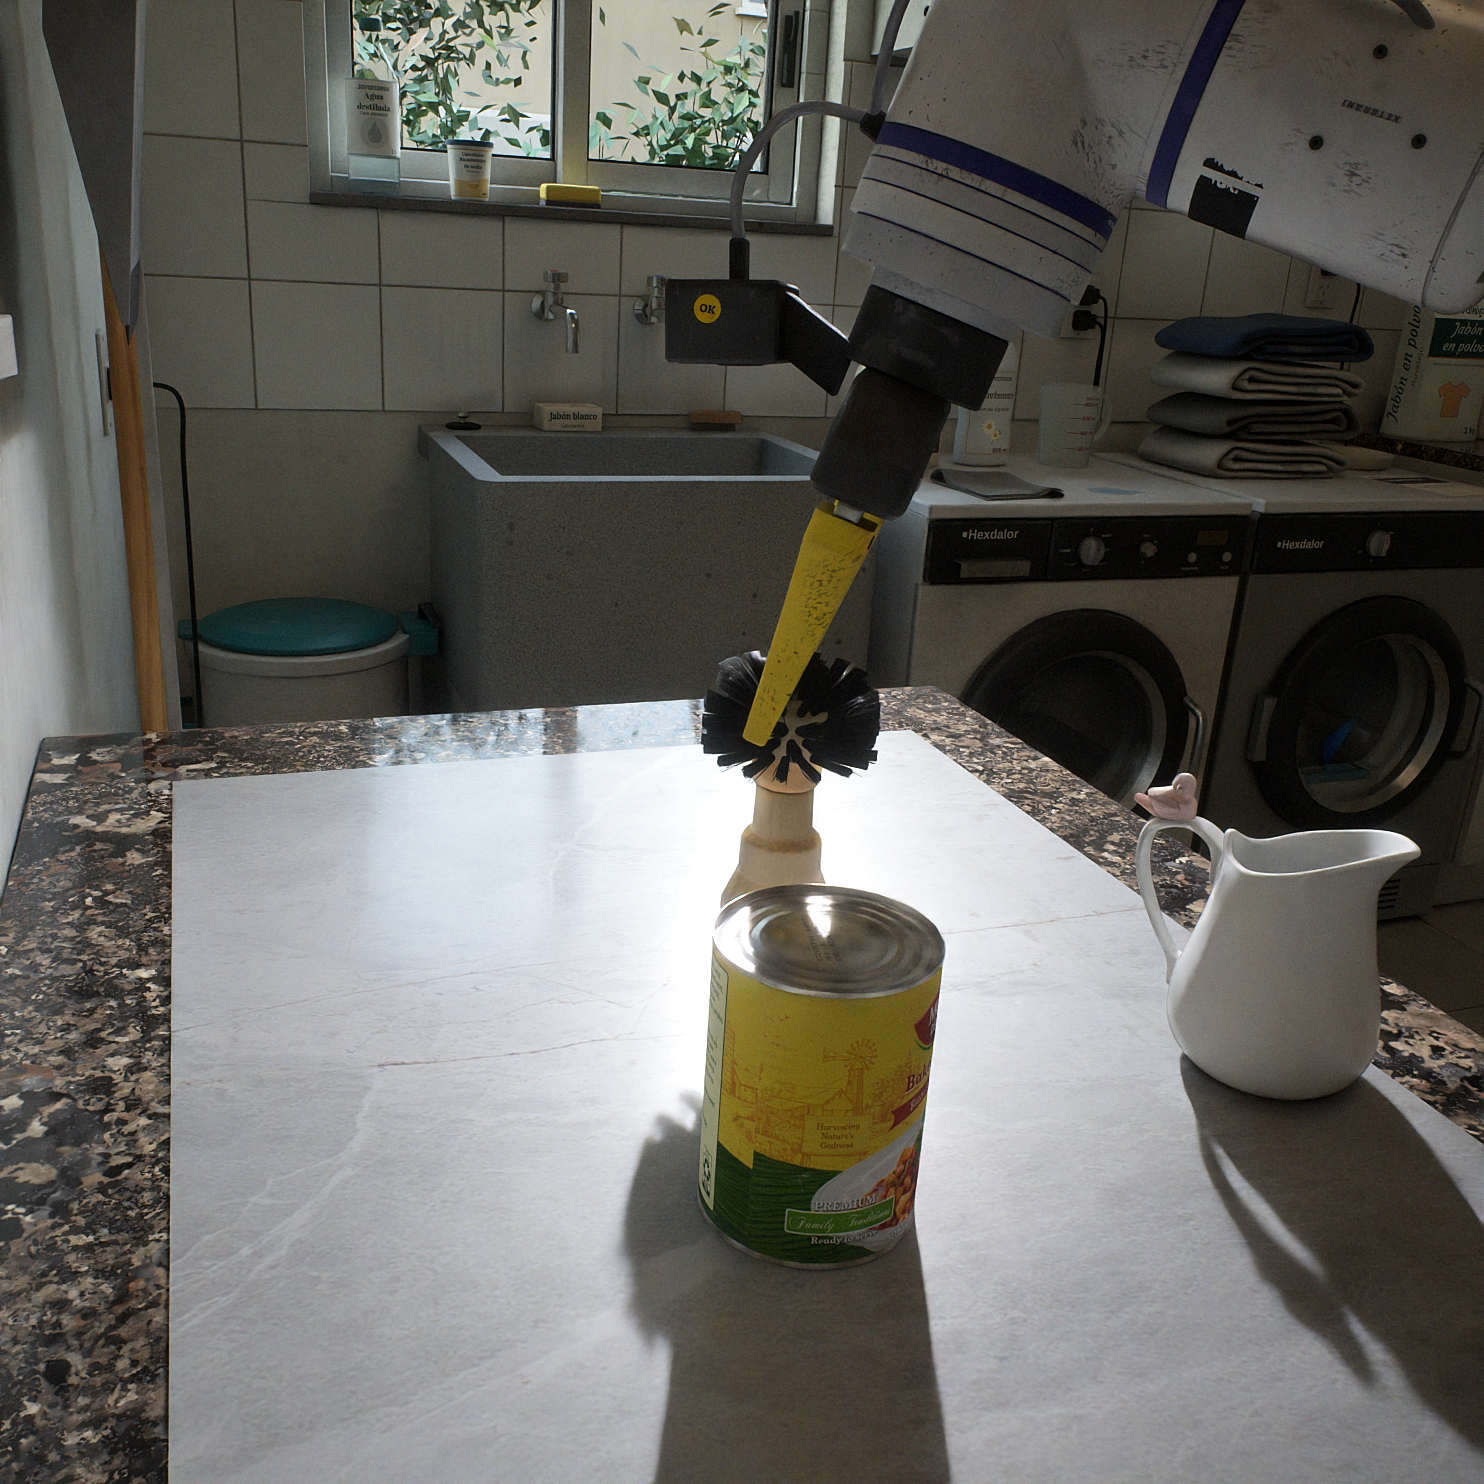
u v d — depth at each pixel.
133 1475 0.374
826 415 2.675
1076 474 2.513
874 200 0.544
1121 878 0.770
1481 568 2.583
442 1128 0.521
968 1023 0.614
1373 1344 0.444
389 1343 0.421
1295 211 0.505
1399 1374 0.433
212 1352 0.413
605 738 0.932
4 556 0.775
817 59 2.522
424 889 0.705
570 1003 0.610
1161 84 0.498
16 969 0.613
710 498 2.052
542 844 0.764
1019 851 0.792
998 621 2.249
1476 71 0.465
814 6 2.490
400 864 0.730
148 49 2.106
